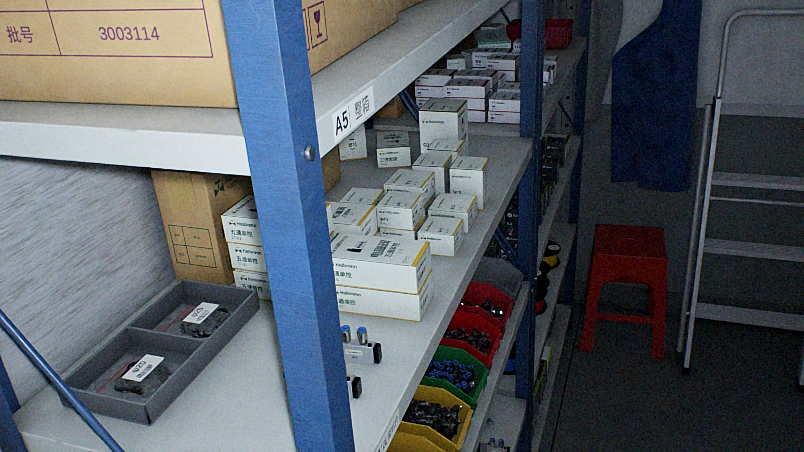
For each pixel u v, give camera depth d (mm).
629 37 2646
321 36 674
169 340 913
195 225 1027
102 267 964
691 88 2579
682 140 2647
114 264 986
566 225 2845
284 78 479
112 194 968
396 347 907
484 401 1366
